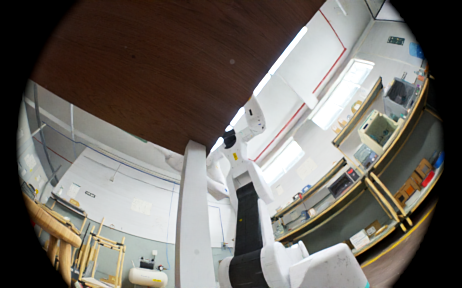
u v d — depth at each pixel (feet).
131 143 8.619
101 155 7.532
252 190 2.096
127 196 7.083
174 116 1.034
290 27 0.728
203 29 0.691
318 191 6.472
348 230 4.113
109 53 0.609
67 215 3.329
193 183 0.833
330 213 4.689
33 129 4.433
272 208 8.703
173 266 5.515
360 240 2.414
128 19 0.510
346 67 6.824
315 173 7.099
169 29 0.644
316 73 7.692
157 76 0.822
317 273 0.537
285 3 0.604
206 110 1.056
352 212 4.365
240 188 2.304
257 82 0.980
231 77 0.931
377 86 4.255
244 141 3.130
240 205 1.952
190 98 0.974
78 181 5.046
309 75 7.755
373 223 2.768
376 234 2.224
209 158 3.332
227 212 11.468
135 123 0.993
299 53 6.789
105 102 0.814
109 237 4.488
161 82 0.855
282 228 5.285
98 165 6.874
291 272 0.745
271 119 9.467
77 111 5.956
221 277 0.920
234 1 0.589
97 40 0.508
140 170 9.161
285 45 0.818
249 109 2.002
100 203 5.417
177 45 0.725
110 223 5.092
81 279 1.156
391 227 1.667
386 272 0.669
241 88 0.993
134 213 6.609
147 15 0.538
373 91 4.315
